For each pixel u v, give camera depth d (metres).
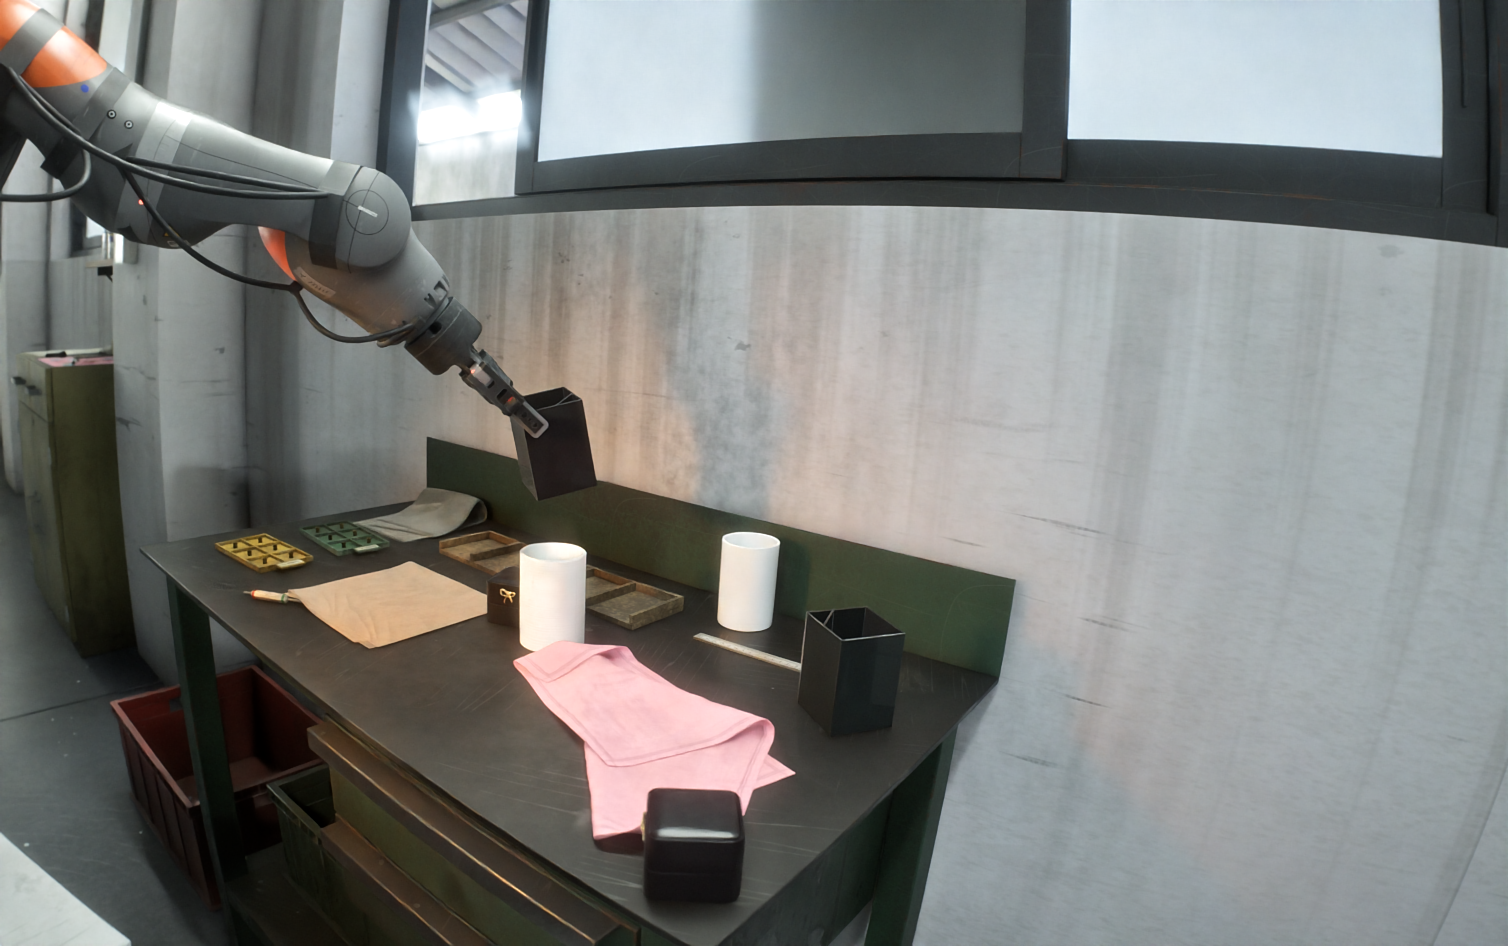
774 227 1.073
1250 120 0.849
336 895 1.134
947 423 0.957
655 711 0.804
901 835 0.927
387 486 1.700
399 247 0.758
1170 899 0.822
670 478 1.221
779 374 1.091
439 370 0.850
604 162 1.415
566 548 0.976
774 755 0.739
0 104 0.538
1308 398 0.712
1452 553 0.632
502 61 4.425
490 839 0.661
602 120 1.423
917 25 1.058
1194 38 0.874
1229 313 0.753
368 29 1.754
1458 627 0.630
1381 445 0.671
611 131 1.412
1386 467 0.669
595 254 1.270
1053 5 0.934
